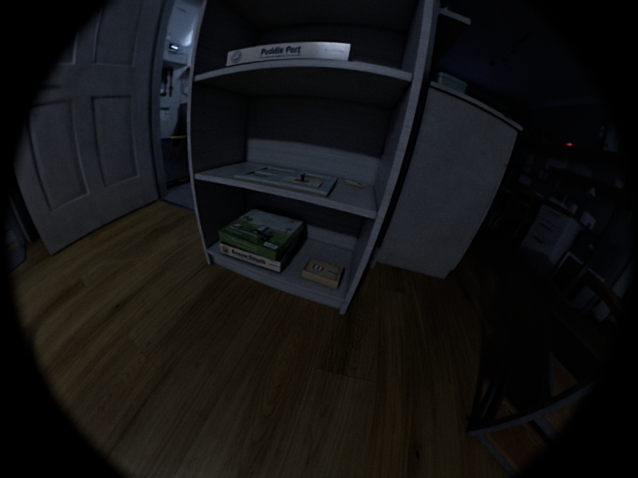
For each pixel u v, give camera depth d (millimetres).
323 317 543
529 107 1249
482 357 399
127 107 543
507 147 432
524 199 1421
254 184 416
